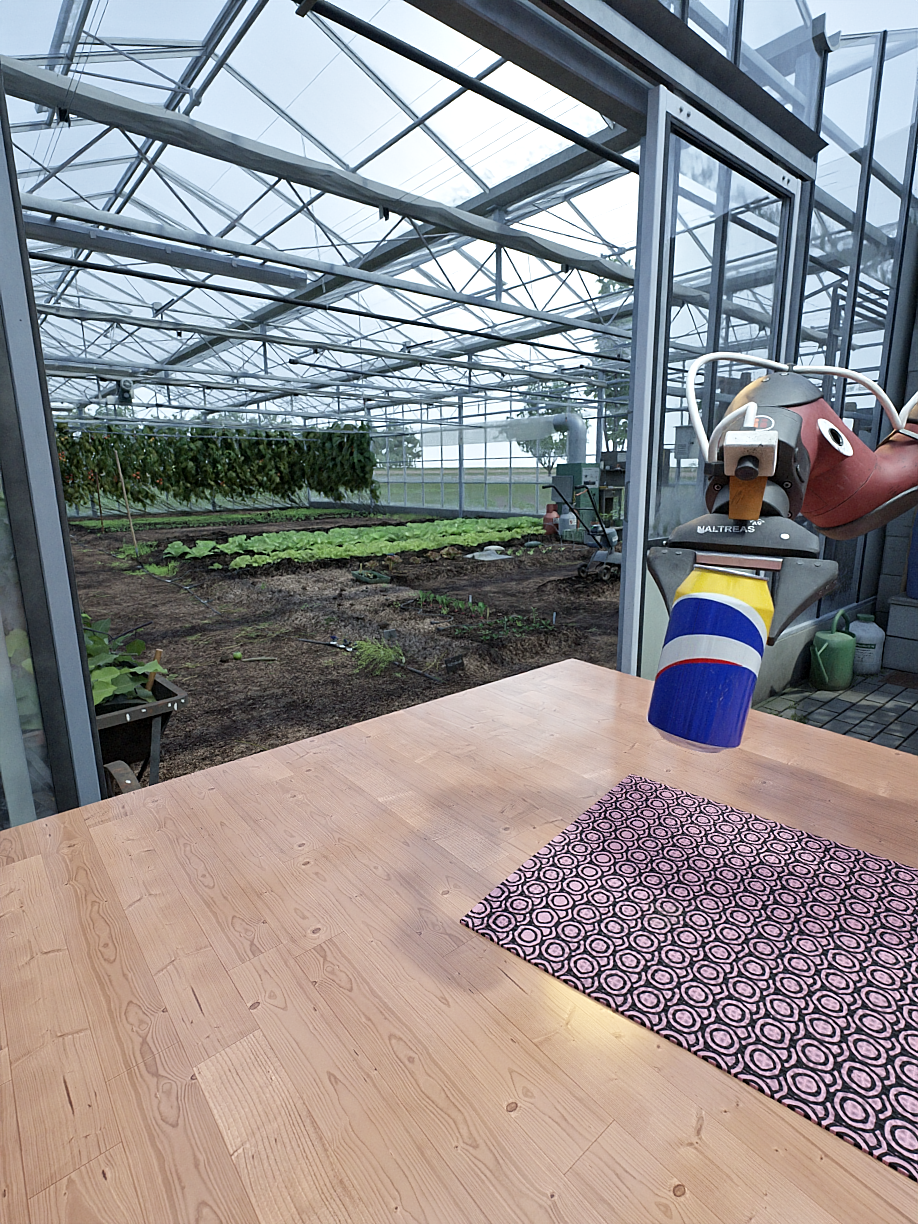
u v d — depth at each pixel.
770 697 3.250
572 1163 0.406
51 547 1.057
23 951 0.592
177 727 2.932
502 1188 0.392
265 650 4.204
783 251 2.545
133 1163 0.408
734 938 0.594
